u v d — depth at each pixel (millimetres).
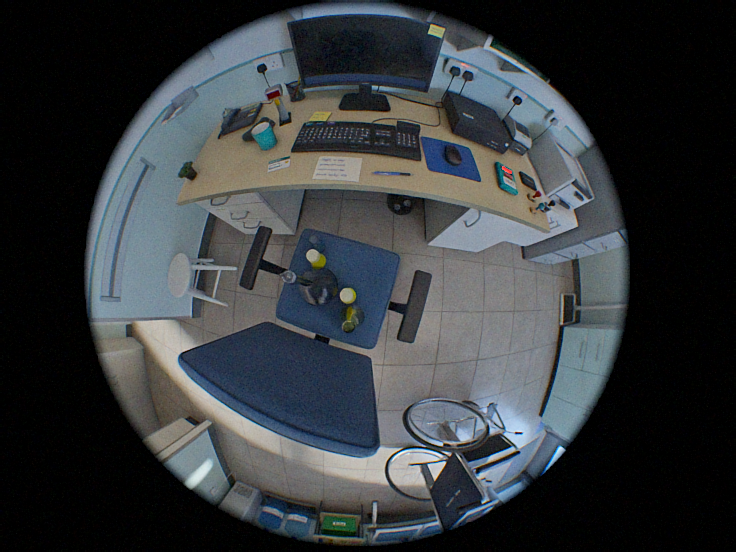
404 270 1209
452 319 1157
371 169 508
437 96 570
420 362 1117
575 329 836
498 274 1199
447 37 222
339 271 746
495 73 300
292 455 980
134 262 507
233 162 530
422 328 1152
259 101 607
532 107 358
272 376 308
